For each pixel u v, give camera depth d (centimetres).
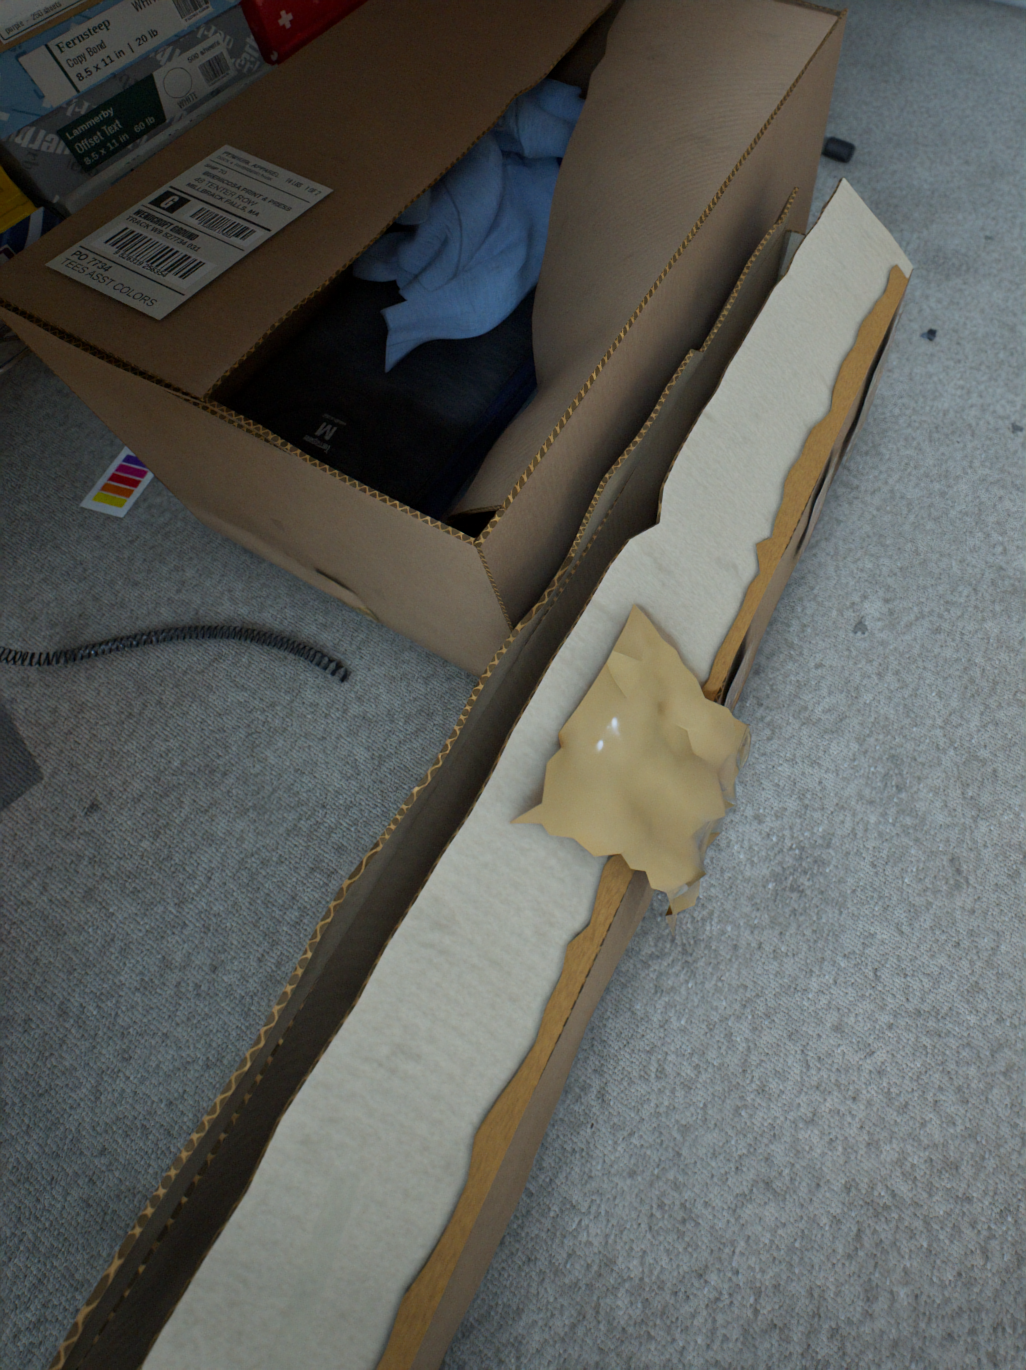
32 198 65.9
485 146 82.0
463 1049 37.8
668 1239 53.1
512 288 81.5
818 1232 53.5
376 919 47.6
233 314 54.0
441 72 71.7
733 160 64.3
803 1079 57.8
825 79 80.7
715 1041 59.0
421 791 42.3
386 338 80.8
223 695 72.7
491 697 49.6
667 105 72.8
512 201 86.6
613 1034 59.1
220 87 70.8
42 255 56.6
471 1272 40.2
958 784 69.5
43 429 89.0
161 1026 59.0
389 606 67.1
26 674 73.4
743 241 73.7
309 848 65.7
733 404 56.8
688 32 77.2
